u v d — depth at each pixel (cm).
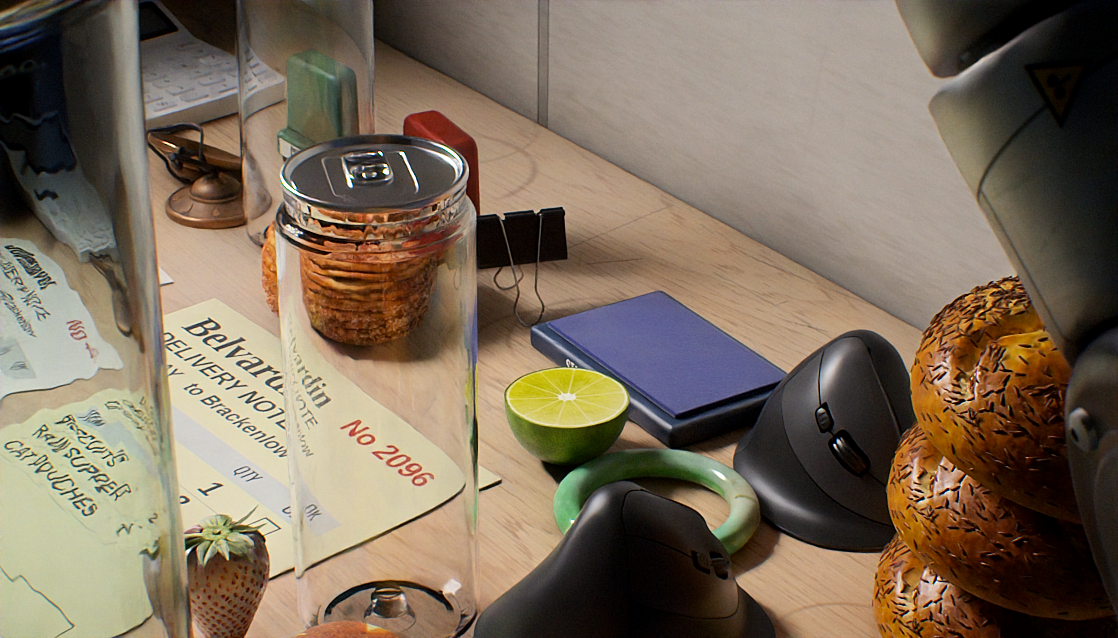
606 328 96.4
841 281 103.8
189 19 136.9
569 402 87.6
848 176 101.3
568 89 118.5
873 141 99.2
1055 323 36.4
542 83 120.4
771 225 107.1
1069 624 72.5
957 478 71.8
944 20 36.9
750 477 87.0
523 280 103.7
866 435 83.3
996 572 70.4
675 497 86.5
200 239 107.5
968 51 37.5
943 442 69.4
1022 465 67.3
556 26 117.8
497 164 116.1
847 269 103.2
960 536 71.0
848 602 79.9
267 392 93.5
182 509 85.0
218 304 100.9
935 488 72.1
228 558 73.7
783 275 104.4
